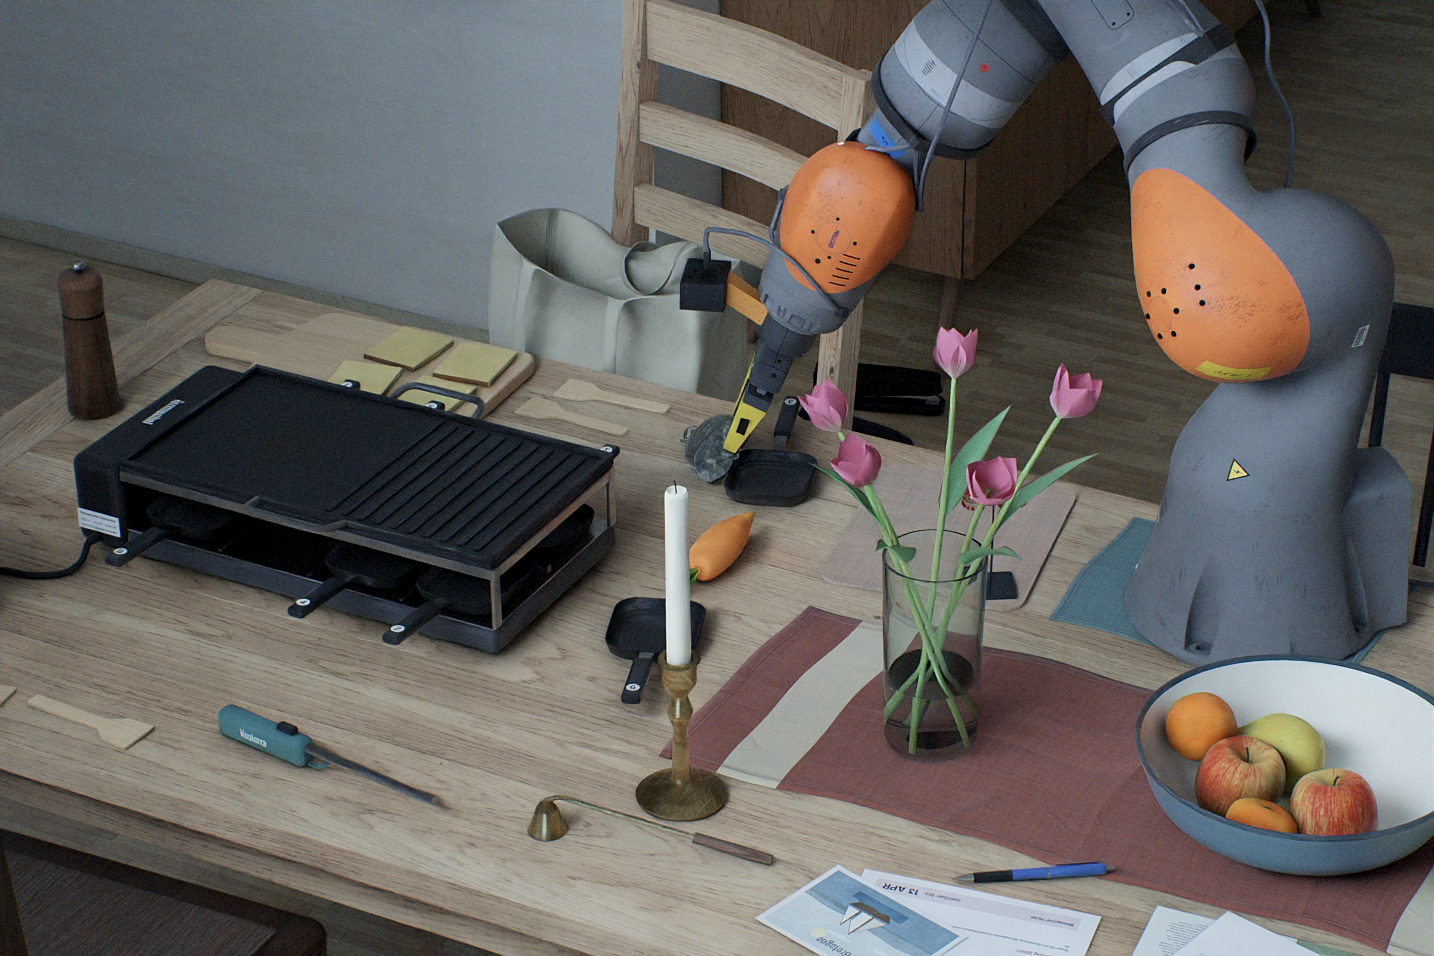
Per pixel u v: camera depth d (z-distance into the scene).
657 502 3.532
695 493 3.548
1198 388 5.330
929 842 3.001
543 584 3.311
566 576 3.342
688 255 4.150
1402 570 3.289
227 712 3.135
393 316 5.495
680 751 3.032
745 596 3.367
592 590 3.377
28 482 3.572
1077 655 3.270
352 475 3.353
